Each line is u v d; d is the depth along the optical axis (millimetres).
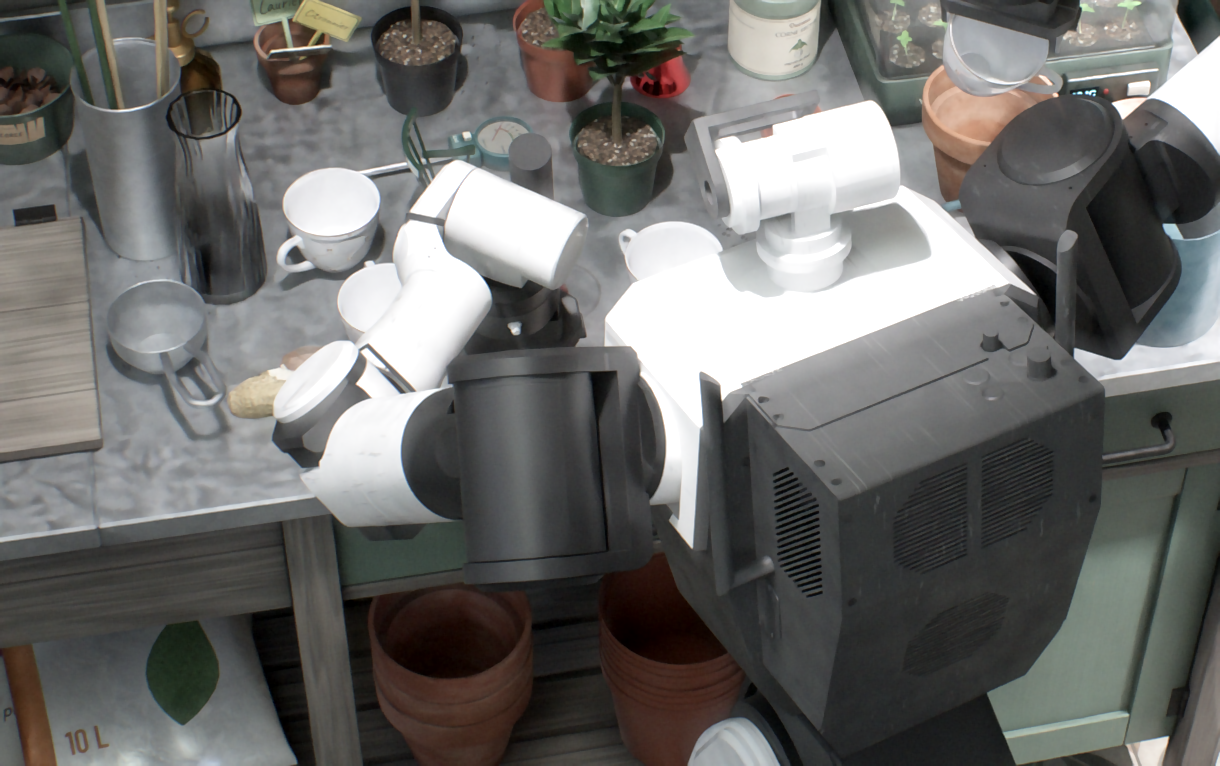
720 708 2939
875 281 1859
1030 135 1923
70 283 2523
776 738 2042
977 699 1997
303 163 2680
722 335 1816
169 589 2475
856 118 1813
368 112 2738
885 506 1715
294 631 3131
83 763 2775
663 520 1926
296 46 2746
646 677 2884
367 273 2482
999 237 1923
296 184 2554
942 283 1856
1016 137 1927
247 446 2422
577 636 3156
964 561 1782
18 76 2708
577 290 2584
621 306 1860
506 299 2244
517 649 2850
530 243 2181
